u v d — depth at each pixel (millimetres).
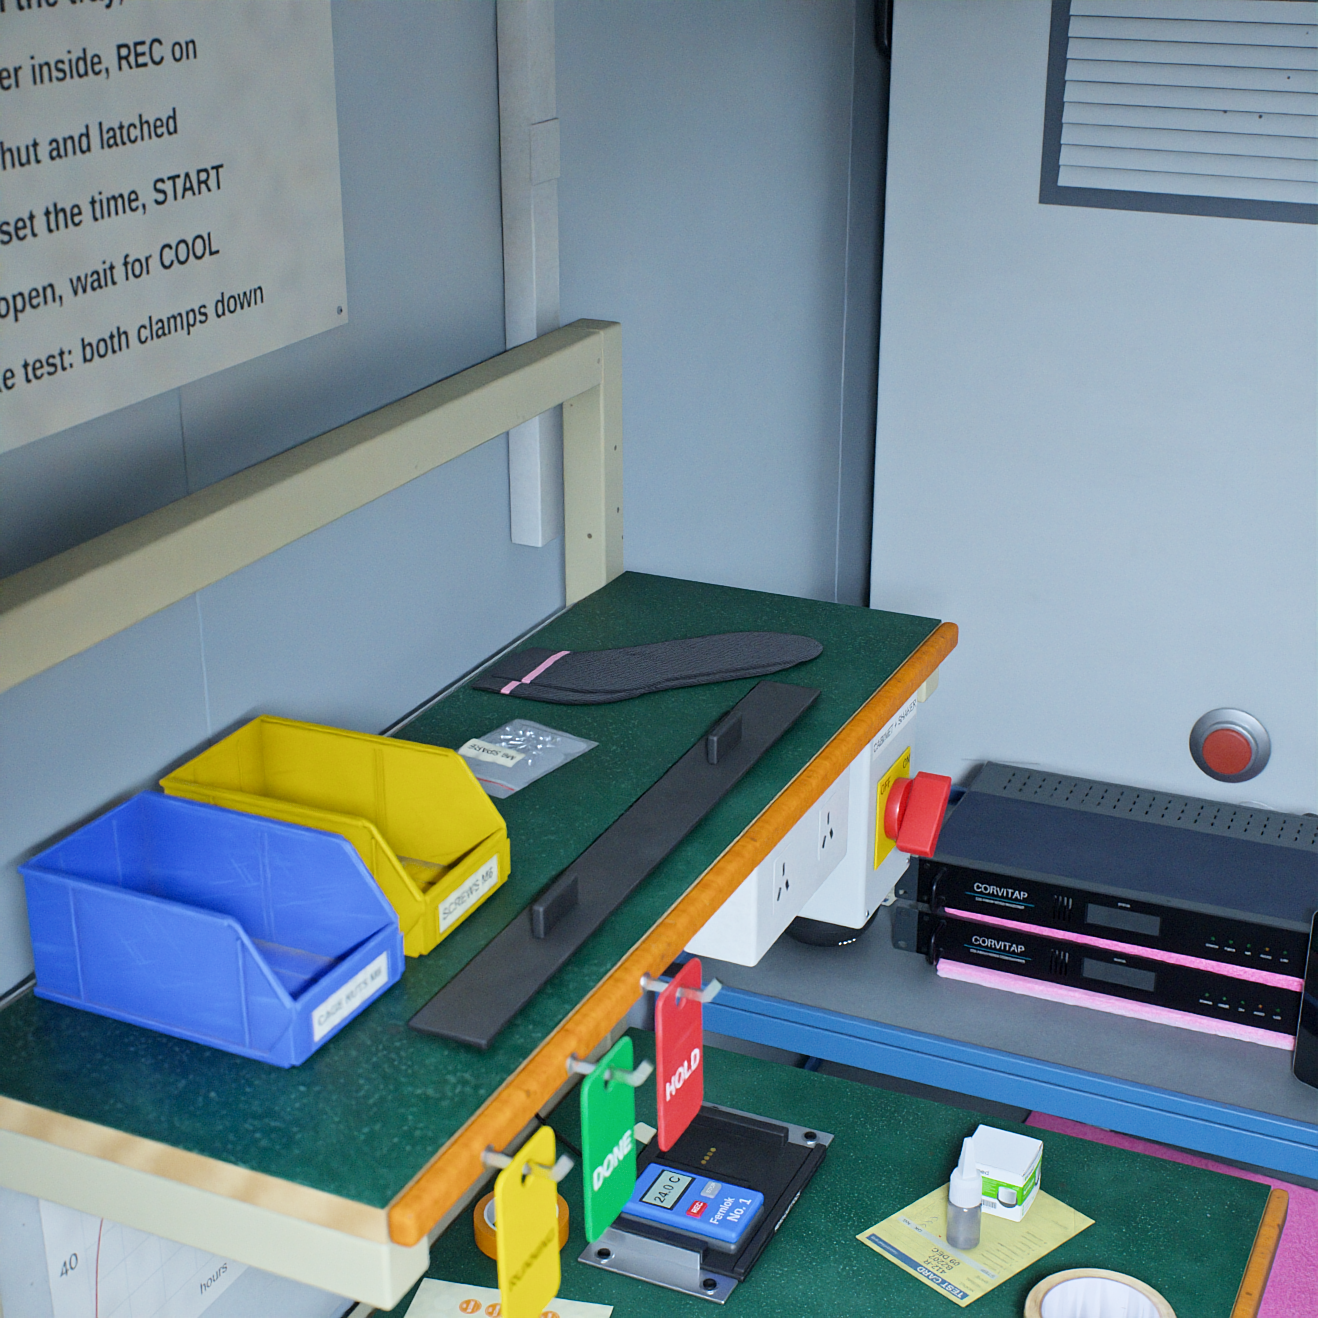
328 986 1030
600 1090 1027
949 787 1530
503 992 1070
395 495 1484
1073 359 2129
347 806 1223
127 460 1208
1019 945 1887
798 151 2081
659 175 1797
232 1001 1024
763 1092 1746
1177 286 2061
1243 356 2058
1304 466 2069
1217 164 2001
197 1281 1321
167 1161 966
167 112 1185
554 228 1579
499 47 1511
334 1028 1042
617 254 1747
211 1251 974
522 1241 969
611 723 1403
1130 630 2202
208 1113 984
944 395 2200
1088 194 2065
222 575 1188
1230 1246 1560
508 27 1503
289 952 1117
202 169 1222
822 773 1336
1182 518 2138
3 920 1172
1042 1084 1765
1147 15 1979
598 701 1432
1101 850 1908
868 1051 1827
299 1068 1020
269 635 1368
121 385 1186
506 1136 988
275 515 1227
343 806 1225
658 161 1791
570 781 1320
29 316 1109
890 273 2179
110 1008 1062
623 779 1323
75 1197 1002
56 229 1117
